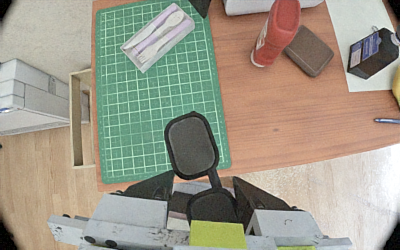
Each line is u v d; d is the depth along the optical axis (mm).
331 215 1129
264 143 434
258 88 452
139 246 96
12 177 1204
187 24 450
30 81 768
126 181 426
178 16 453
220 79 457
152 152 434
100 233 95
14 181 1200
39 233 1147
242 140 436
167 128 190
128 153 435
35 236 1144
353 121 436
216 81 453
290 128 437
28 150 1229
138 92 454
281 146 432
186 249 86
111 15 486
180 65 461
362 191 1143
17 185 1196
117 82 459
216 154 177
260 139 435
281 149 431
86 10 552
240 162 429
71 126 796
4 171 1211
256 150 432
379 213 1116
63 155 1220
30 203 1177
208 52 464
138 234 99
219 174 427
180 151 184
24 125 979
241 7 436
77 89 868
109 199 117
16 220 1160
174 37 451
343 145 429
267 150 431
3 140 1244
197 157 180
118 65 465
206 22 475
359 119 436
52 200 1179
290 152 430
